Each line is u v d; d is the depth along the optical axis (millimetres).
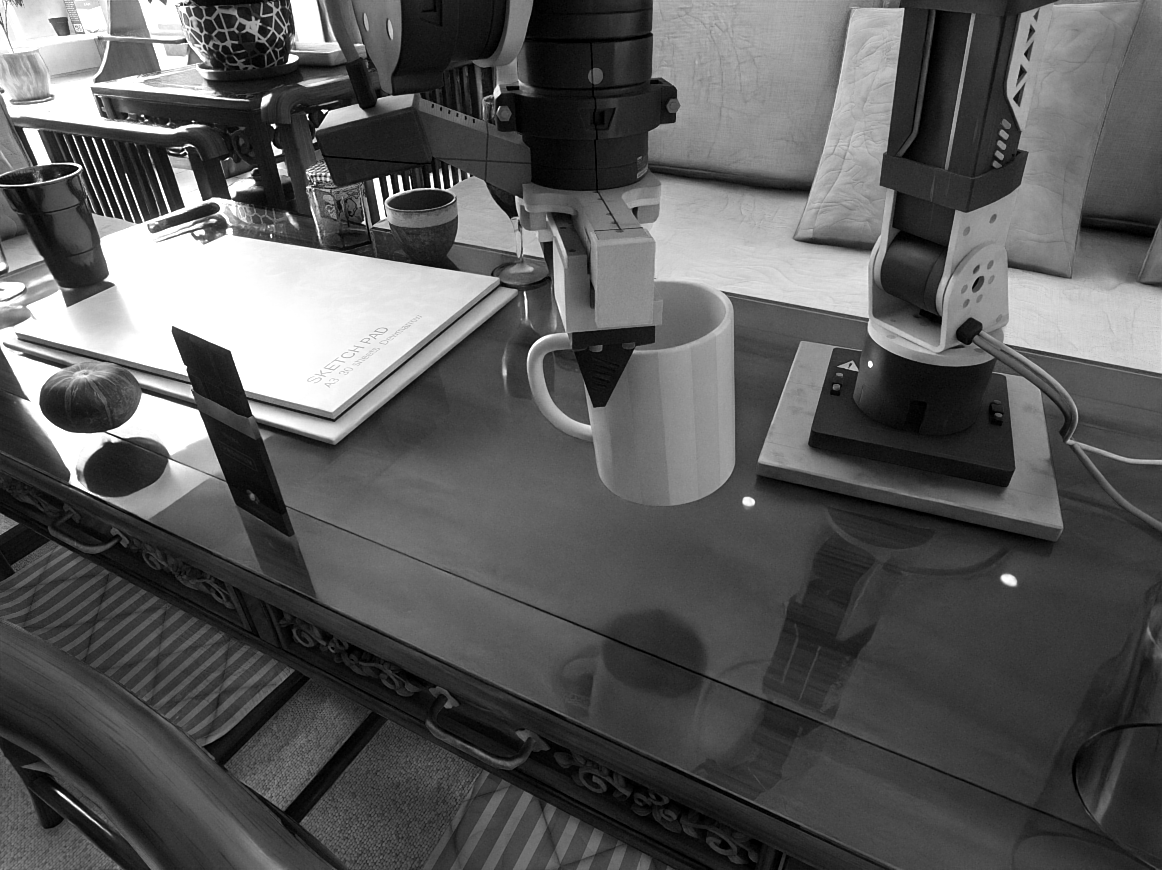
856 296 1102
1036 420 588
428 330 738
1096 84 1090
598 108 287
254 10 1497
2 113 1490
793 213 1418
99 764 176
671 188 1532
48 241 848
